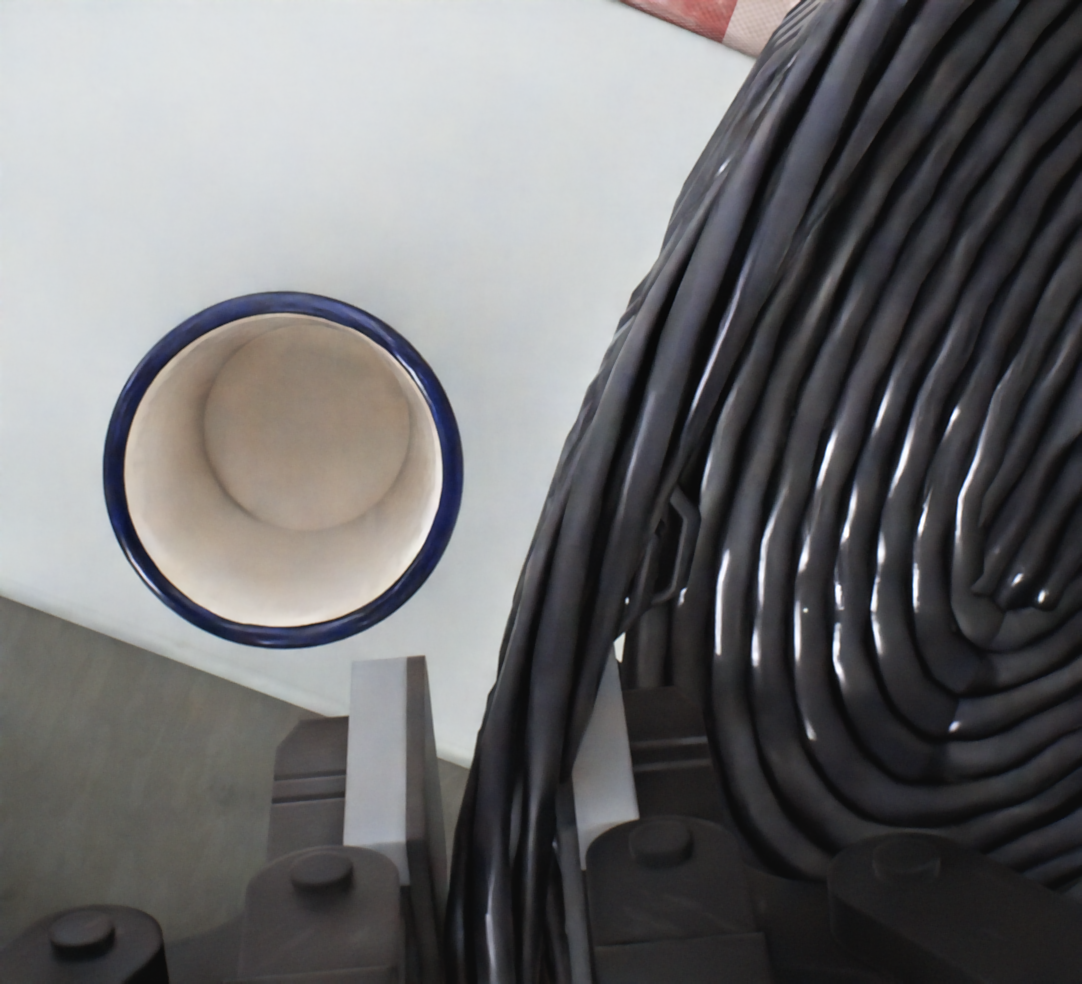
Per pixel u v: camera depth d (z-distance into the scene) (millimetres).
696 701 323
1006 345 316
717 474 312
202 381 478
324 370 491
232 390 491
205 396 485
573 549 243
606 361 265
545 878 255
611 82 493
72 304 496
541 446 495
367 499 490
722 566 318
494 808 251
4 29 495
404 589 436
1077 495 326
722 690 325
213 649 498
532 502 495
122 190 495
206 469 485
